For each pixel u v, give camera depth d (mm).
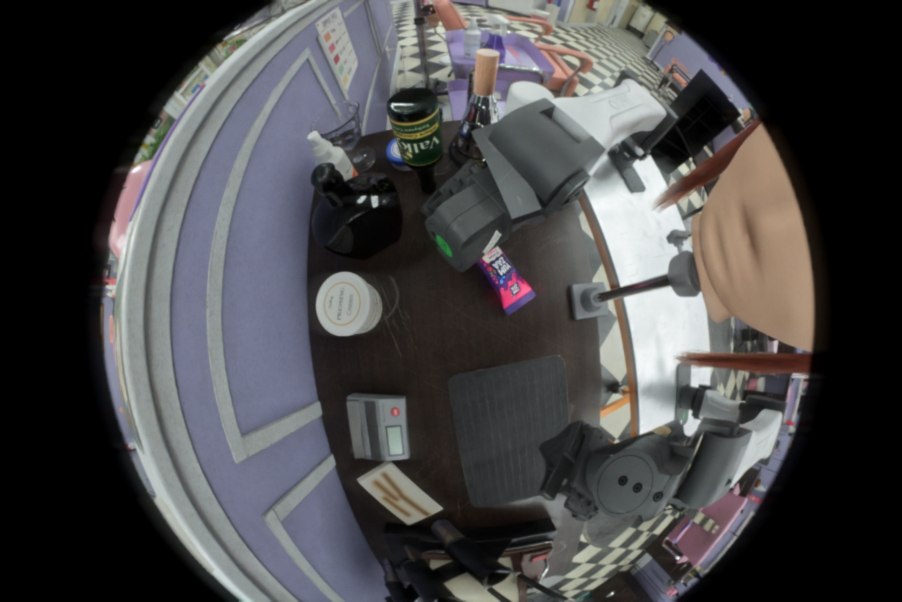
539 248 439
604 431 1143
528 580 182
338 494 385
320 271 437
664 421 465
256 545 107
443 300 434
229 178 183
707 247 87
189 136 65
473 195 199
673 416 466
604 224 496
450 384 422
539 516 405
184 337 130
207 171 135
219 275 194
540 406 419
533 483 409
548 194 170
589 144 146
